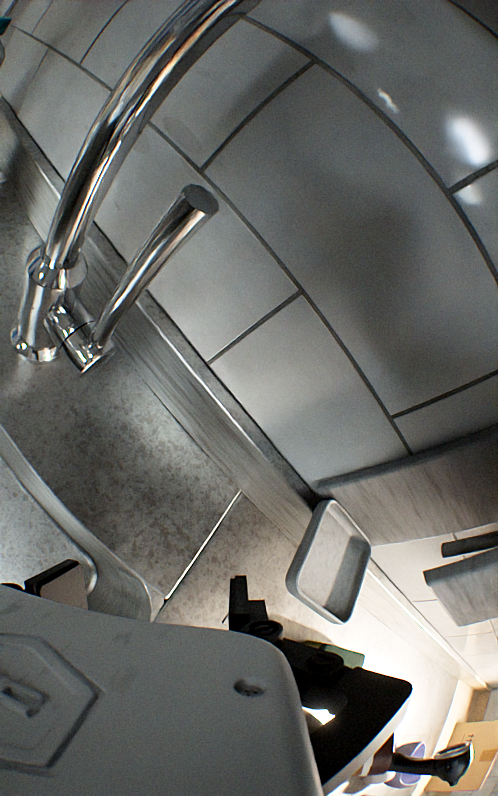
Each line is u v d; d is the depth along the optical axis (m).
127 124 0.078
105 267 0.204
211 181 0.153
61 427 0.192
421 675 0.365
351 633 0.299
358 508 0.230
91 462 0.199
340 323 0.170
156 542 0.208
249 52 0.092
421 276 0.134
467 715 0.468
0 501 0.262
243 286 0.184
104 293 0.220
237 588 0.101
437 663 0.410
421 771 0.094
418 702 0.325
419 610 0.315
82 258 0.149
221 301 0.197
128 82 0.061
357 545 0.247
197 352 0.237
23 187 0.194
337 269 0.153
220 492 0.268
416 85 0.076
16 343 0.177
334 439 0.219
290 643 0.071
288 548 0.294
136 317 0.218
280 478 0.245
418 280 0.136
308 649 0.067
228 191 0.152
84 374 0.168
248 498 0.286
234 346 0.213
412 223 0.122
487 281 0.118
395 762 0.126
